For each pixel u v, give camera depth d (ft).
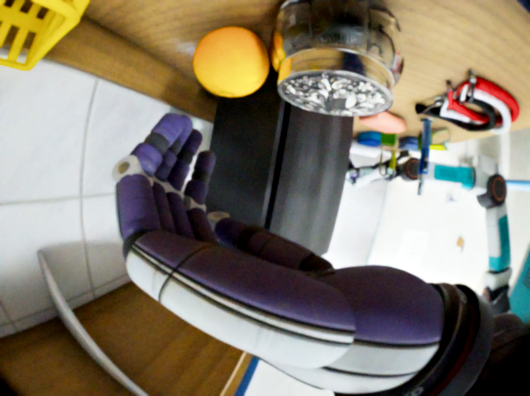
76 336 0.343
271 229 0.731
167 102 0.972
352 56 0.294
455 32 0.232
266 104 0.724
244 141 0.810
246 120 0.814
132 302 0.731
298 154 0.764
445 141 0.836
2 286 0.199
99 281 0.684
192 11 0.466
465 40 0.229
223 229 0.406
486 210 0.956
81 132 0.575
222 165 0.925
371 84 0.312
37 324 0.293
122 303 0.696
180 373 0.422
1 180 0.272
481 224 2.375
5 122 0.265
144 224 0.181
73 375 0.196
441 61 0.372
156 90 0.867
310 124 0.789
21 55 0.249
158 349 0.509
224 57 0.479
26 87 0.311
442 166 1.215
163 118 0.287
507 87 0.225
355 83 0.322
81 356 0.300
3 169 0.279
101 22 0.460
